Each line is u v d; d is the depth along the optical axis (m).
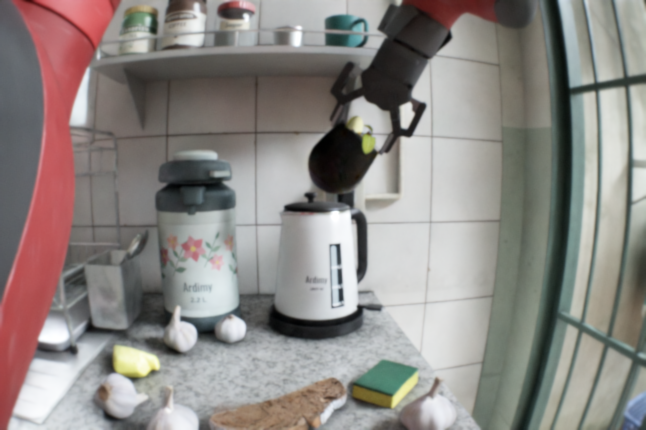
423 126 0.876
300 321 0.658
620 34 0.568
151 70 0.681
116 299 0.578
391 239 0.898
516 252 0.960
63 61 0.179
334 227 0.659
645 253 1.052
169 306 0.655
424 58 0.562
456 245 0.923
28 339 0.064
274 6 0.797
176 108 0.799
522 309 0.934
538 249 0.876
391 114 0.563
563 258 0.832
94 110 0.778
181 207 0.617
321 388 0.464
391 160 0.876
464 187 0.907
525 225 0.936
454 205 0.909
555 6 0.759
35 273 0.063
